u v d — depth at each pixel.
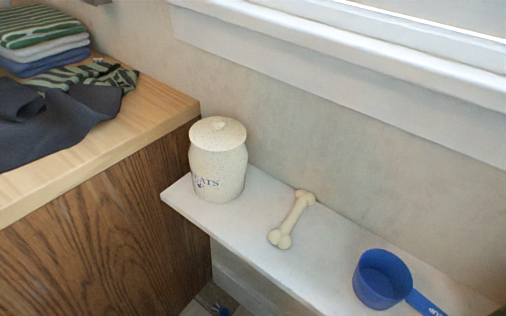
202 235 1.011
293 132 0.557
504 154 0.351
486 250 0.447
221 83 0.605
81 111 0.531
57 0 0.832
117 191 0.588
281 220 0.573
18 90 0.588
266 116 0.577
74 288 0.609
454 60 0.345
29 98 0.574
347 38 0.374
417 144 0.425
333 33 0.385
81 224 0.549
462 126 0.362
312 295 0.467
